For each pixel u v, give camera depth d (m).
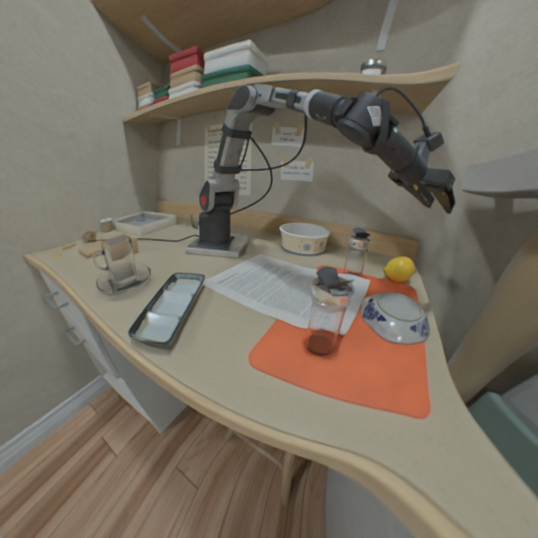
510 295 0.346
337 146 0.623
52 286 0.506
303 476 0.577
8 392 0.550
